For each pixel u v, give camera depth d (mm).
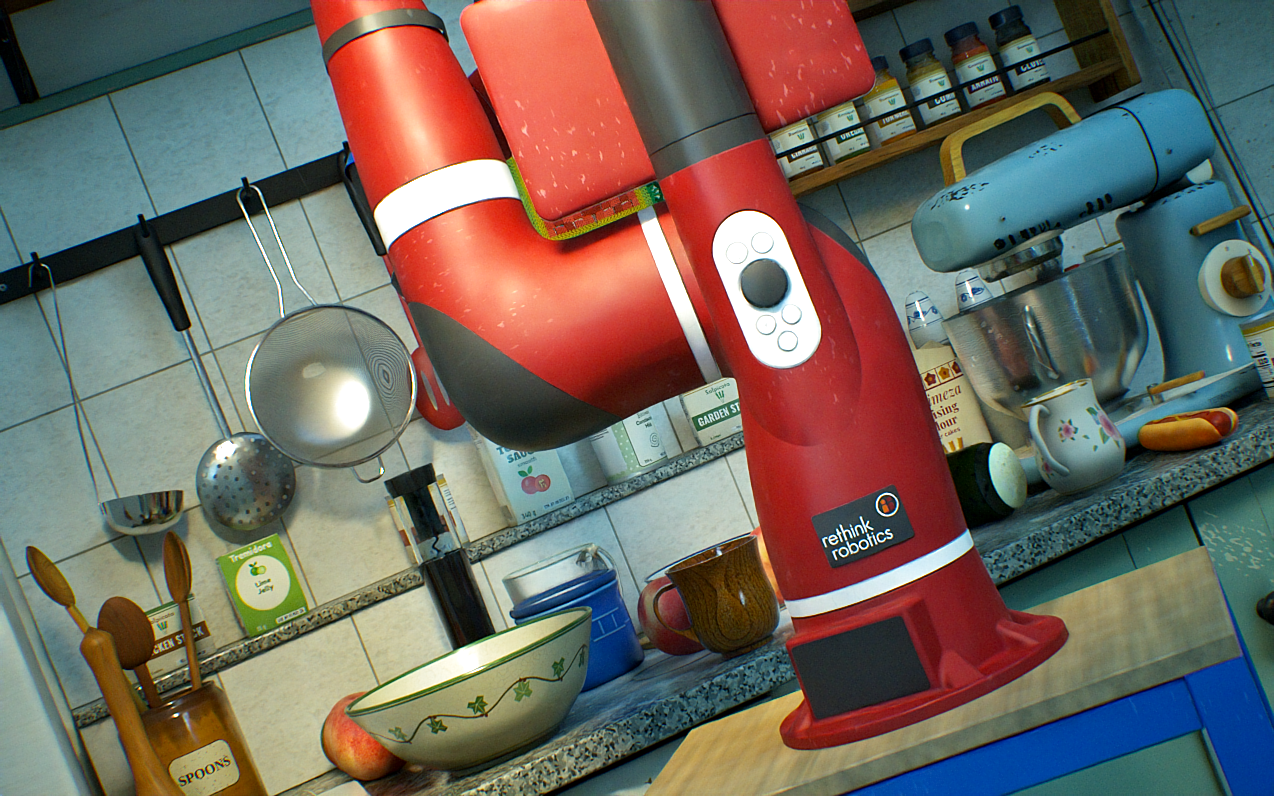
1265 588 2003
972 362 2192
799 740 1427
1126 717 1292
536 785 1775
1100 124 2204
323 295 2339
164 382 2285
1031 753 1306
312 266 2339
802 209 1519
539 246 1533
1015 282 2563
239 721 2203
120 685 1960
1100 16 2526
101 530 2253
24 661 1701
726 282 1430
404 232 1536
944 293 2537
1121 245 2526
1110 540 1965
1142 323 2175
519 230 1539
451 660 1991
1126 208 2612
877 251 2519
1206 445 2003
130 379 2276
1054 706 1299
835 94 1478
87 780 2235
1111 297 2142
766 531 1453
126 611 2030
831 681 1422
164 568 2141
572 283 1498
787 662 1843
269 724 2211
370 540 2328
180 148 2312
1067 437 1987
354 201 2320
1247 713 1275
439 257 1521
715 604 1873
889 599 1404
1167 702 1286
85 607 2242
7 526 2229
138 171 2298
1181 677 1289
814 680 1428
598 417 1521
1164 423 2053
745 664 1835
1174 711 1286
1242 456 1979
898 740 1342
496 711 1789
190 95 2320
